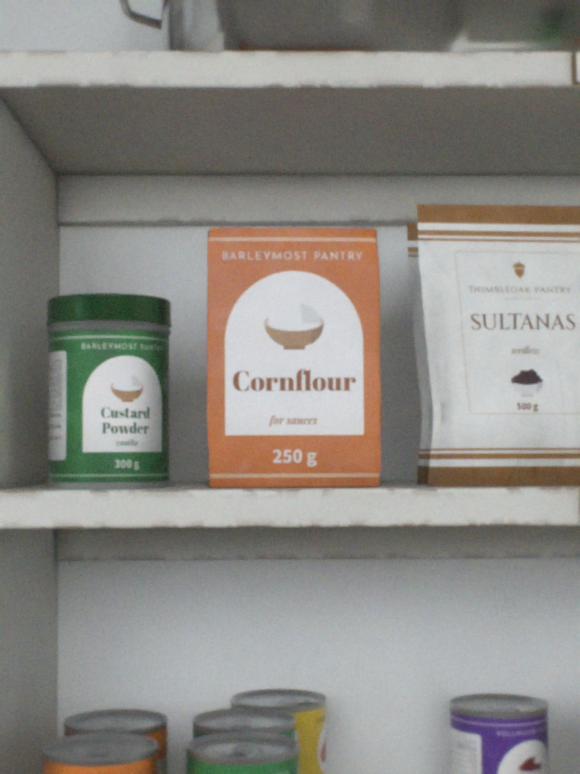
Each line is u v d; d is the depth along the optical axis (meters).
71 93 0.821
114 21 1.082
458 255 0.847
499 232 0.856
